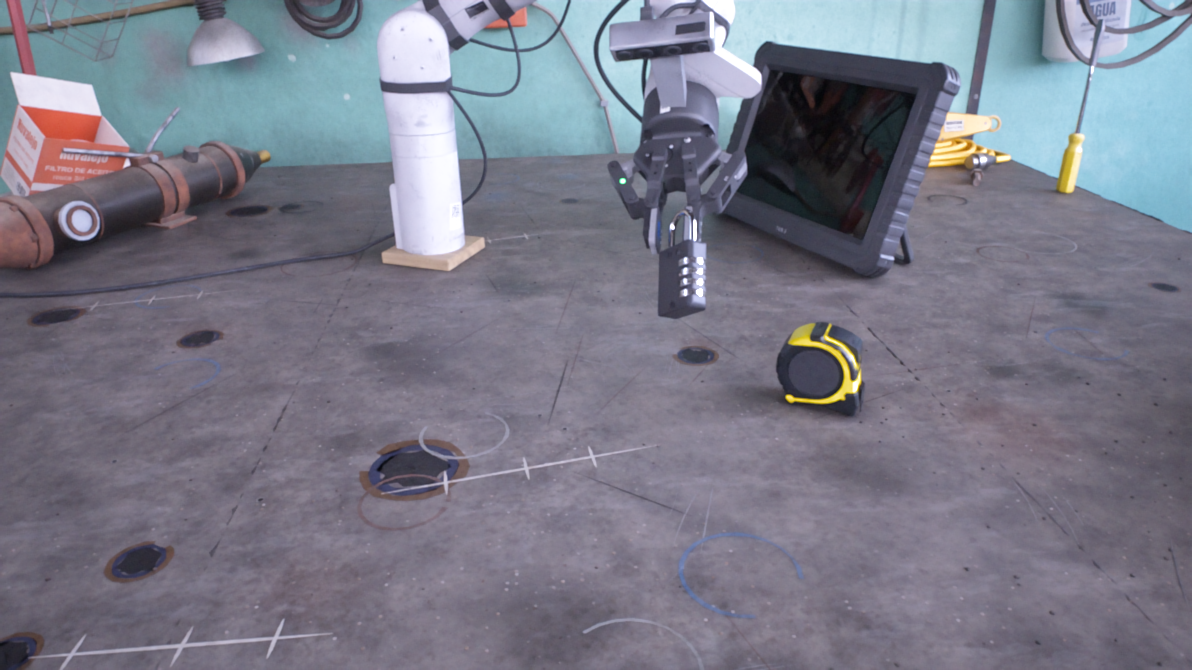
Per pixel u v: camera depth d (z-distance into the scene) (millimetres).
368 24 1703
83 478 703
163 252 1254
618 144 1862
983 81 1887
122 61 1683
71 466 720
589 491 677
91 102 1365
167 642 531
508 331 970
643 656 516
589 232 1314
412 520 645
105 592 574
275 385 854
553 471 704
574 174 1667
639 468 707
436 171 1129
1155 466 697
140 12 1635
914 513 644
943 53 1850
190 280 1141
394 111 1090
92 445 751
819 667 506
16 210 1139
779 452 726
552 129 1832
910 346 918
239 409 809
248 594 571
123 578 587
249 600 566
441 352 920
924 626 535
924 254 1197
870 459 714
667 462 715
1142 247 1214
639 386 841
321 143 1793
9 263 1144
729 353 908
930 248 1221
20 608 560
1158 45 1712
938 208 1412
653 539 620
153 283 1121
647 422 776
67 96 1335
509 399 820
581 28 1750
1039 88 1907
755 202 1298
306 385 853
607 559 600
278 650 524
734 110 1856
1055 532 620
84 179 1315
